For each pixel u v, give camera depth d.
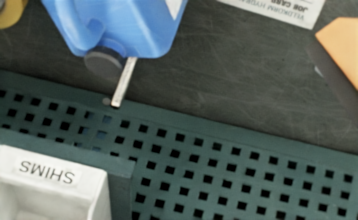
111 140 0.912
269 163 0.930
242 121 0.919
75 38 0.580
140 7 0.589
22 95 0.940
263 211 0.898
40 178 0.733
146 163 0.899
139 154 0.904
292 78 0.833
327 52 0.093
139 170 0.894
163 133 0.939
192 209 0.872
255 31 0.789
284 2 0.745
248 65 0.835
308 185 0.917
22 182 0.723
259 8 0.760
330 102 0.849
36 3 0.840
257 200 0.880
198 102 0.911
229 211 0.872
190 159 0.929
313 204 0.880
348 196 0.911
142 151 0.906
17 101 0.961
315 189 0.889
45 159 0.745
